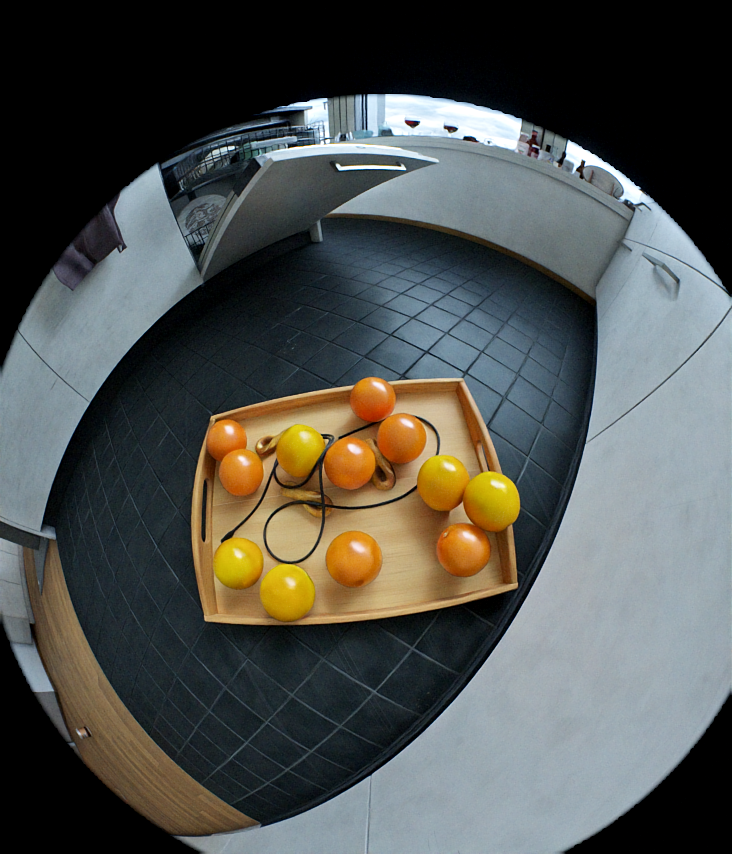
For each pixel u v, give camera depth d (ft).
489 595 1.044
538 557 1.204
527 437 1.420
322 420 1.390
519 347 1.670
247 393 1.509
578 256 1.635
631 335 0.745
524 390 1.530
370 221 2.855
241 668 1.031
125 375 1.635
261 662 1.051
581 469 0.962
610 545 0.535
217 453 1.130
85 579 1.062
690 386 0.277
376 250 2.232
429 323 1.707
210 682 0.981
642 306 0.586
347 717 0.973
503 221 1.886
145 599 1.096
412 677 1.049
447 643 1.100
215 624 1.099
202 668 1.004
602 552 0.557
